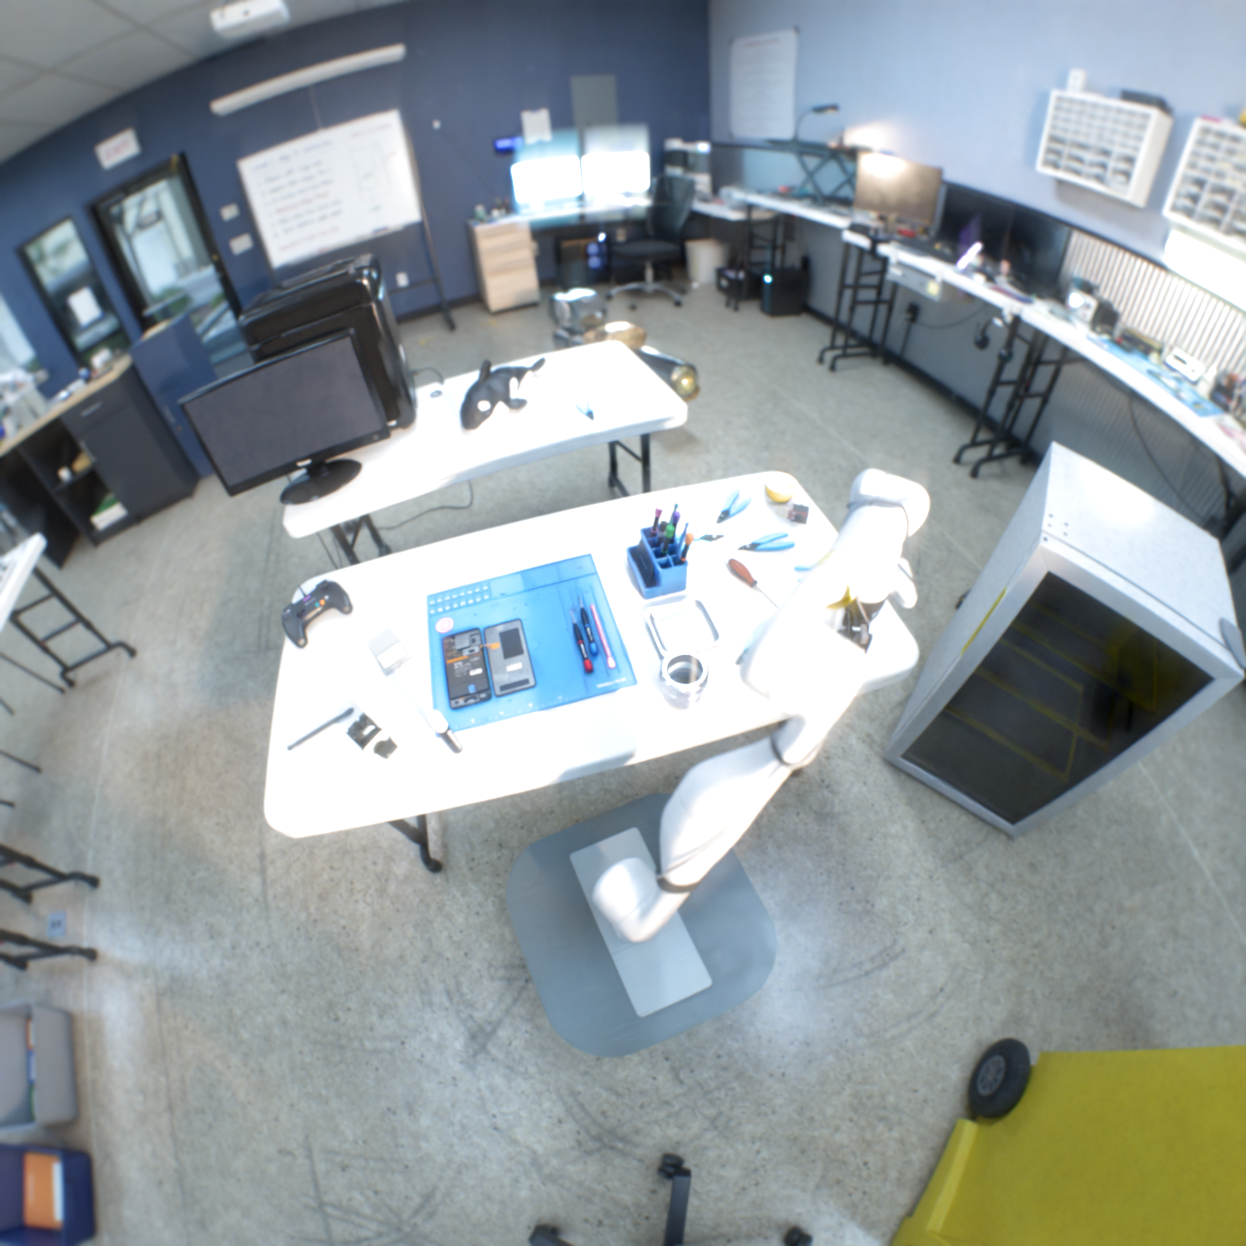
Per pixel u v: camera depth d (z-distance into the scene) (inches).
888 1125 31.83
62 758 58.76
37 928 41.19
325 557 81.51
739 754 21.34
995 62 47.39
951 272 68.04
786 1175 30.37
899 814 50.55
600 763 31.42
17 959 34.69
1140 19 24.01
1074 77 36.31
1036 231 56.82
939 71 58.10
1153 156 34.76
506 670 35.31
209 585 80.49
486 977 43.56
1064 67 38.07
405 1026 40.36
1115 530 28.34
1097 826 45.69
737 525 43.02
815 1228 26.58
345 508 49.26
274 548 84.69
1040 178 55.97
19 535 112.21
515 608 38.73
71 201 71.82
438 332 145.60
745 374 111.51
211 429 41.45
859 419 98.23
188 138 78.88
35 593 88.54
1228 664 20.68
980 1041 34.97
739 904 36.50
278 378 41.13
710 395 105.29
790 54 85.86
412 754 31.94
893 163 71.59
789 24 78.84
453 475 51.45
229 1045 37.10
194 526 93.36
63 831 50.91
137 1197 23.54
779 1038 38.58
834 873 47.64
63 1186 19.67
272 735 33.15
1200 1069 13.01
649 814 41.46
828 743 56.43
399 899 48.32
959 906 43.66
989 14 41.27
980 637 35.72
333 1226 26.50
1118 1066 19.02
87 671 70.18
